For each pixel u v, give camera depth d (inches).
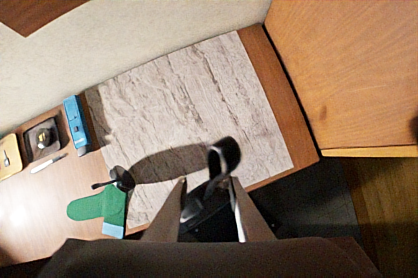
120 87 21.97
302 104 21.34
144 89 21.85
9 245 21.22
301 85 20.02
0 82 13.83
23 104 18.66
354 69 12.14
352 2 9.80
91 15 12.62
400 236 54.91
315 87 17.71
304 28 15.59
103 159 21.54
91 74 19.81
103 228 20.91
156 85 21.84
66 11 8.25
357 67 11.79
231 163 2.79
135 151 21.44
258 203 57.20
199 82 21.71
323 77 15.95
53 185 21.54
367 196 56.51
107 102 21.90
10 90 15.50
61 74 17.41
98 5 12.06
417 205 55.35
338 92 14.78
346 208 56.55
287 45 19.44
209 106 21.50
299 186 57.59
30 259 21.01
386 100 10.38
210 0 15.95
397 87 9.25
